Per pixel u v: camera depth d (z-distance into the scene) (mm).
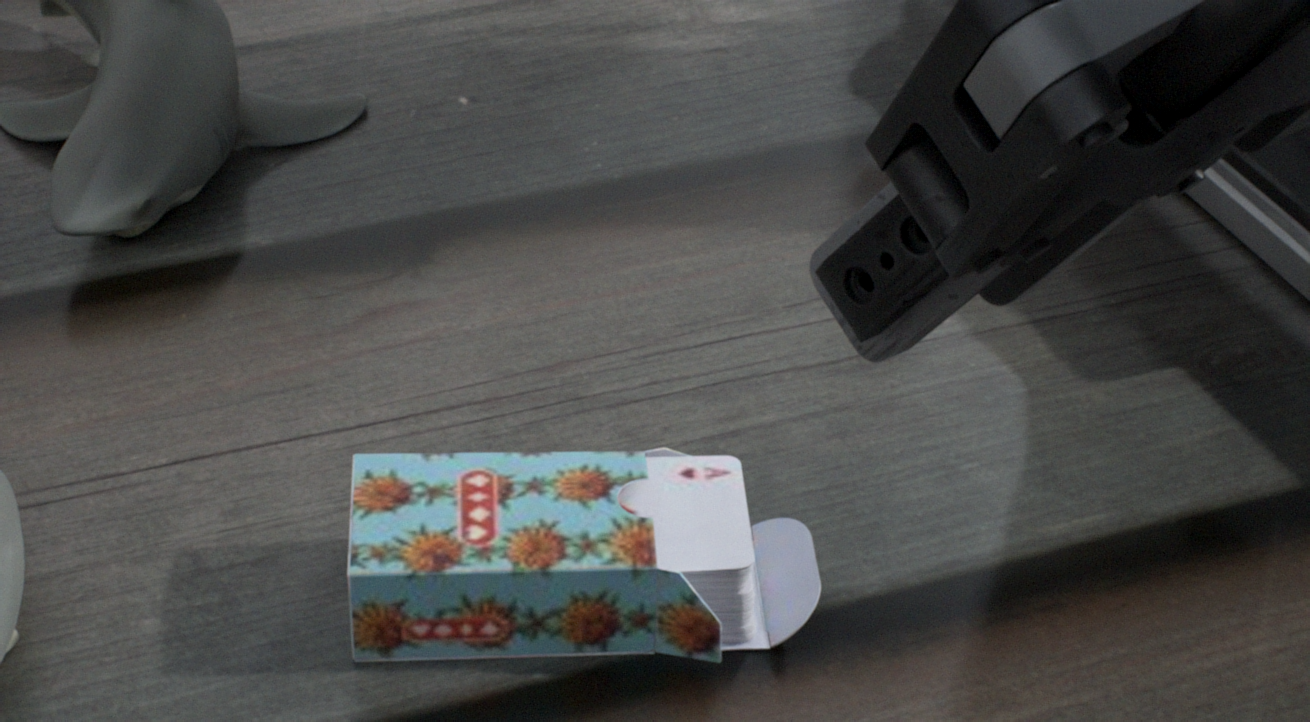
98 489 563
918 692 515
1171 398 602
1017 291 454
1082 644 528
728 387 601
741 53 738
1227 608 539
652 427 587
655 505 529
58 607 530
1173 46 356
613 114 707
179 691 510
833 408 595
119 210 624
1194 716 511
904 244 414
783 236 657
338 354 608
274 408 589
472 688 513
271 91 713
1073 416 595
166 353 606
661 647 521
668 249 650
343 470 571
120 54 653
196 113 646
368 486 529
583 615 515
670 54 736
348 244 648
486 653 519
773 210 667
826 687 516
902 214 412
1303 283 635
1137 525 562
